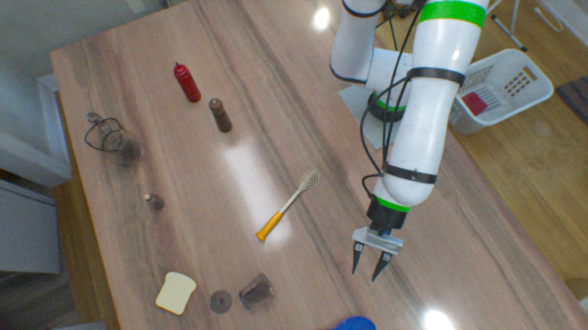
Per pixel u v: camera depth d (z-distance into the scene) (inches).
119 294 38.59
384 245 30.23
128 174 44.35
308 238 40.76
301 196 42.82
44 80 81.77
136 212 42.33
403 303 37.78
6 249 56.00
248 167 44.47
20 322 64.63
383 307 37.66
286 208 42.25
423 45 24.59
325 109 47.73
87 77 50.57
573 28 90.25
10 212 59.54
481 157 76.63
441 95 24.55
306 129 46.54
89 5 71.20
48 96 82.03
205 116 47.59
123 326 37.28
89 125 47.33
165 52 52.17
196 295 38.44
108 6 73.30
